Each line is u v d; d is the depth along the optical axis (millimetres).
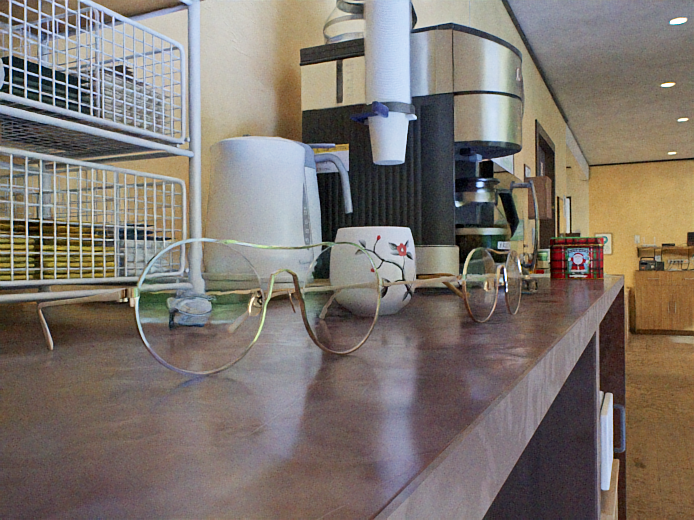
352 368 263
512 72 1074
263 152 831
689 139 7433
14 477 131
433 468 136
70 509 114
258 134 1200
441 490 139
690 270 8595
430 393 211
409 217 1087
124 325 458
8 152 443
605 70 4711
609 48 4224
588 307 596
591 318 590
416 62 1082
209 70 1064
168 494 121
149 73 932
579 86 5137
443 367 263
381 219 1110
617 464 1952
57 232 533
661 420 4025
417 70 1081
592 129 6821
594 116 6208
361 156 1127
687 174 8812
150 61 934
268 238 823
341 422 174
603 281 1346
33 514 111
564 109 5911
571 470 660
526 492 680
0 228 464
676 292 8516
